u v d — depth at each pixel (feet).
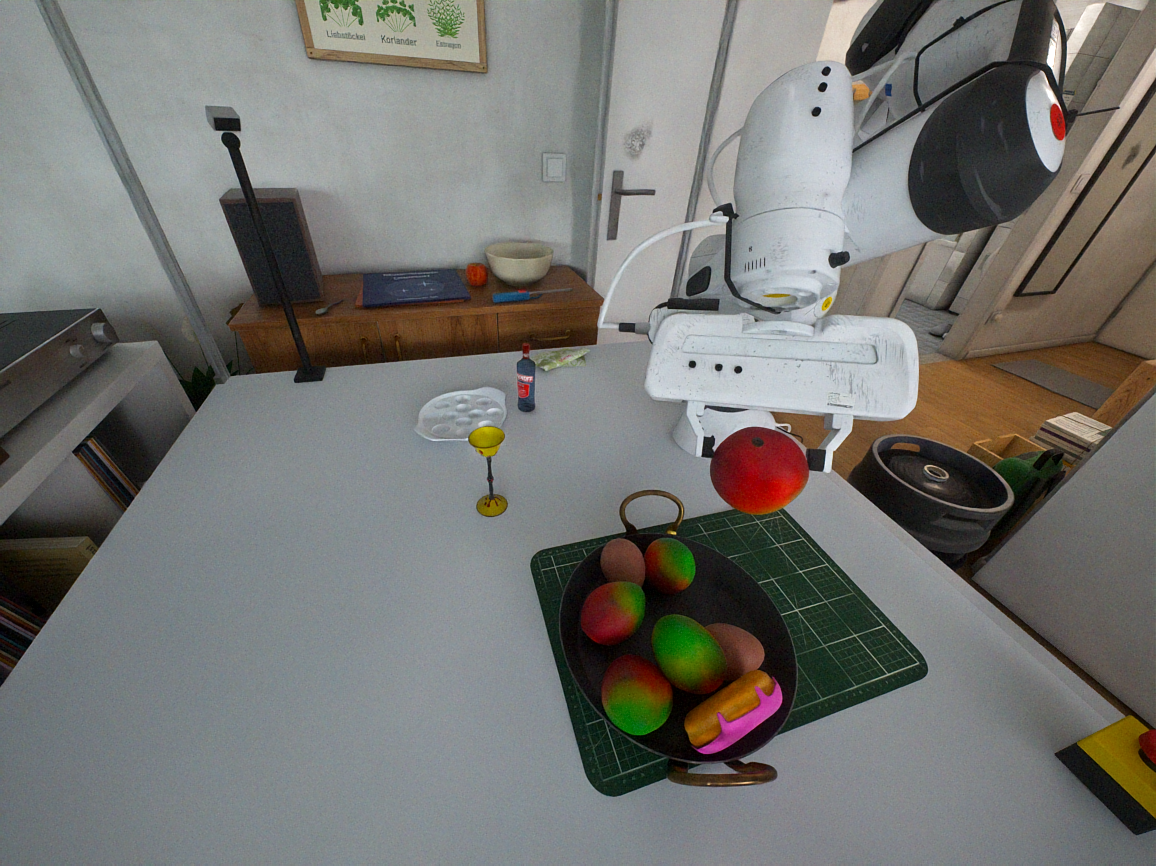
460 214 5.007
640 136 4.589
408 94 4.253
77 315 2.877
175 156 3.991
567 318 4.649
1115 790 1.335
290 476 2.435
